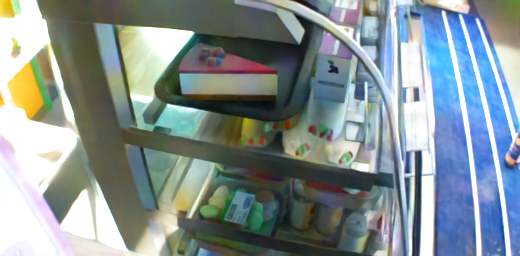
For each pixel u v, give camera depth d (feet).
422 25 5.857
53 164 6.853
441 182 3.629
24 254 0.535
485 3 13.622
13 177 0.510
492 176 3.656
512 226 3.210
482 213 3.342
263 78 1.595
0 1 6.836
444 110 4.379
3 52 5.440
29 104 8.379
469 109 4.395
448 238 3.178
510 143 3.984
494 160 3.810
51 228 0.603
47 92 8.891
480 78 4.847
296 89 1.636
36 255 0.567
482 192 3.518
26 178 0.536
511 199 3.434
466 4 6.338
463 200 3.463
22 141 7.163
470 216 3.328
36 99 8.593
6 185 0.497
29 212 0.546
